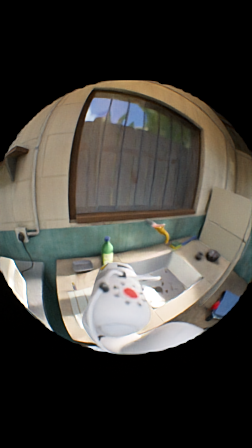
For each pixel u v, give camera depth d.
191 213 1.012
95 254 0.745
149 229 0.860
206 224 1.101
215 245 0.983
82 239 0.668
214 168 0.988
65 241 0.624
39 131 0.319
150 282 0.773
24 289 0.288
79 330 0.240
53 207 0.532
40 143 0.364
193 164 0.969
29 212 0.470
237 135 0.760
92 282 0.535
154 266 0.859
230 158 1.163
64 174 0.499
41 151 0.389
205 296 0.970
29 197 0.446
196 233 1.219
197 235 1.251
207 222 1.088
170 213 0.882
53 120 0.329
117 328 0.077
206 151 0.846
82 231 0.651
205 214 1.174
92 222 0.649
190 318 0.846
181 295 0.480
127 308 0.094
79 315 0.326
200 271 0.648
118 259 0.744
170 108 0.580
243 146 0.900
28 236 0.499
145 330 0.293
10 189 0.356
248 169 1.080
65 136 0.417
